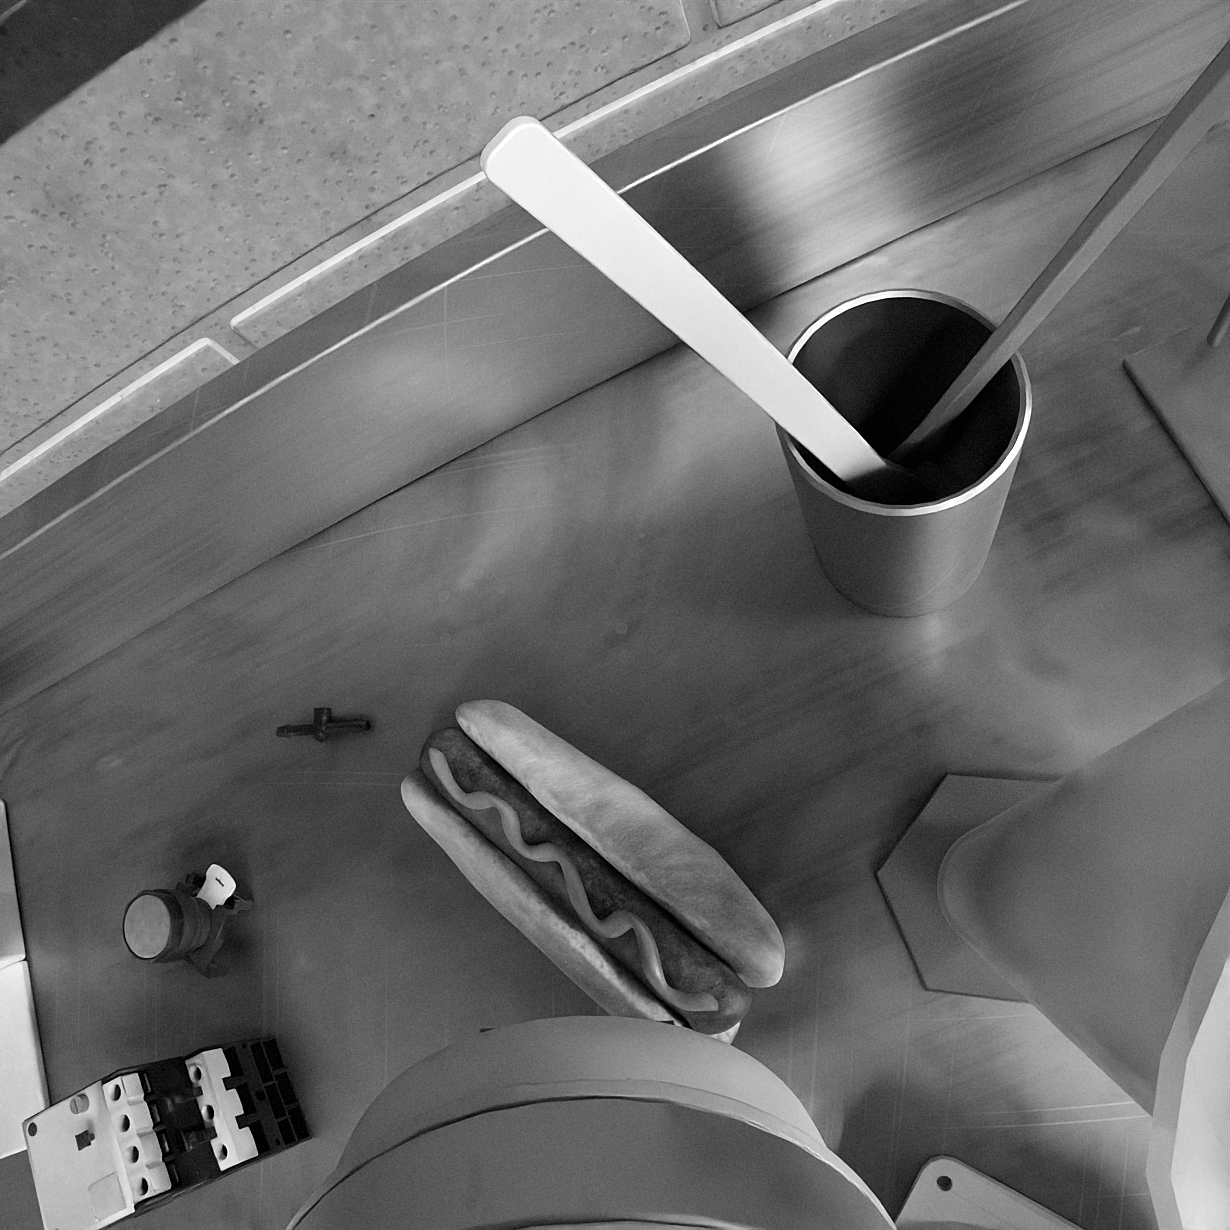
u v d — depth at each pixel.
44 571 0.366
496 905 0.316
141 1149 0.276
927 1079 0.292
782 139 0.305
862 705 0.332
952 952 0.294
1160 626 0.308
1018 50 0.299
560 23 0.262
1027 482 0.336
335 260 0.318
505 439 0.407
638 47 0.279
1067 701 0.311
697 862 0.297
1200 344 0.324
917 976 0.302
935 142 0.330
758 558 0.359
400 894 0.364
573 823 0.304
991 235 0.367
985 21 0.282
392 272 0.322
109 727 0.432
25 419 0.320
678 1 0.269
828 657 0.341
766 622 0.351
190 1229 0.350
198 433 0.332
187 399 0.336
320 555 0.420
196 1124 0.305
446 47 0.256
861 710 0.332
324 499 0.401
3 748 0.451
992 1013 0.291
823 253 0.371
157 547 0.384
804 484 0.252
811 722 0.336
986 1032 0.290
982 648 0.325
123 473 0.336
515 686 0.374
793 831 0.327
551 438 0.401
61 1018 0.396
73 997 0.397
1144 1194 0.263
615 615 0.370
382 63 0.253
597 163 0.309
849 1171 0.091
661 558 0.371
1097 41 0.306
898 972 0.304
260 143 0.261
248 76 0.240
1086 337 0.343
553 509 0.391
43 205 0.249
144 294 0.294
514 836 0.307
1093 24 0.298
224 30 0.226
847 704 0.334
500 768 0.328
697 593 0.362
